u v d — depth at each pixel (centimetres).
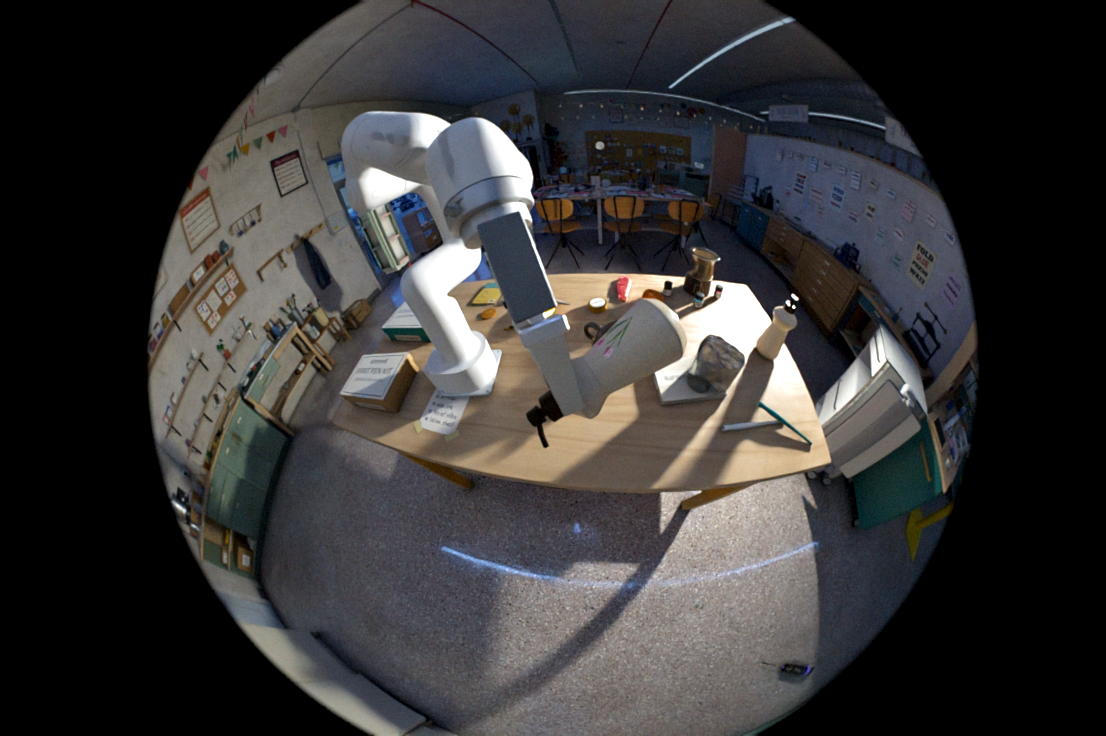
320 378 194.9
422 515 102.9
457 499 109.9
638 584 74.2
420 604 66.6
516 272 14.9
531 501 108.0
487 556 89.2
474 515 103.9
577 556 87.6
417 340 63.5
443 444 41.5
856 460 47.8
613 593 73.1
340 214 191.8
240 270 67.4
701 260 54.6
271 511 77.7
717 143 257.0
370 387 45.5
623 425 40.7
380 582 70.7
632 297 65.1
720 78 158.5
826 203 120.2
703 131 430.5
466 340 43.1
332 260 209.3
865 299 84.6
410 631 52.6
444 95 253.4
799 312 176.7
